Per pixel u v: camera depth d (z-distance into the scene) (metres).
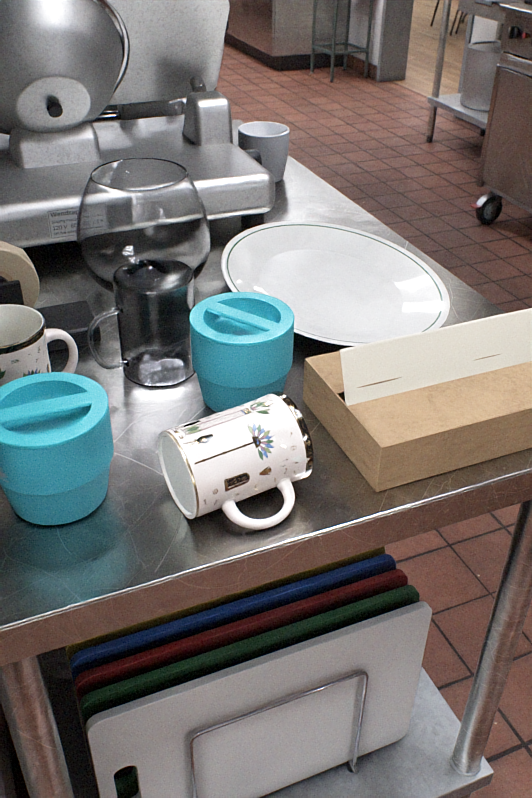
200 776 1.004
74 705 1.228
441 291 0.944
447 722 1.214
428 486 0.686
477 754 1.116
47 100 1.054
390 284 0.991
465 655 1.613
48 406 0.617
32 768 0.733
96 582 0.591
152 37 1.127
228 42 6.726
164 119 1.311
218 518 0.649
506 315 0.769
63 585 0.588
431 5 8.625
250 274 1.001
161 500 0.666
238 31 6.293
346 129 4.687
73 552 0.615
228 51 6.477
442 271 1.043
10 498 0.628
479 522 1.936
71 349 0.745
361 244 1.070
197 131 1.186
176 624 0.970
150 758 0.938
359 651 0.993
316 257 1.054
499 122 3.240
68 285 0.992
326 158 4.235
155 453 0.718
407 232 3.419
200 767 0.993
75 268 1.033
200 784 1.015
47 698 0.702
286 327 0.726
